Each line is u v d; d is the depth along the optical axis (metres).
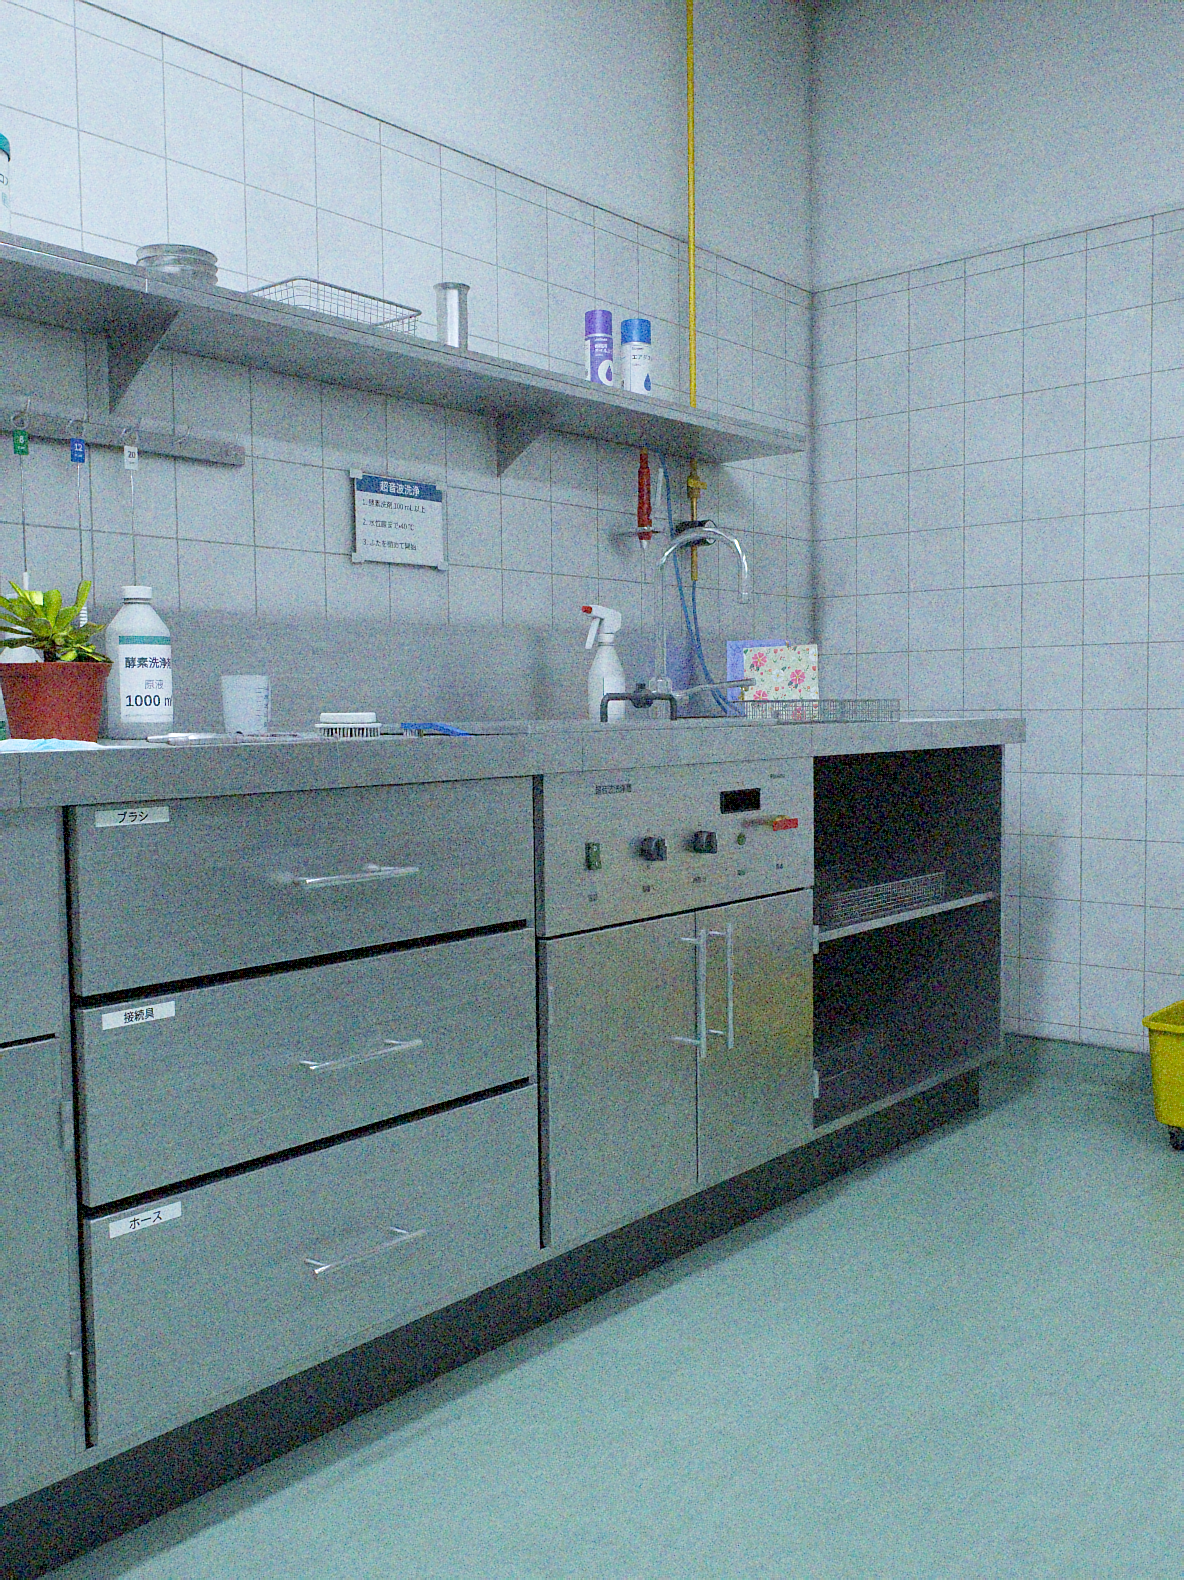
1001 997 3.167
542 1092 2.003
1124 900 3.272
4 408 2.069
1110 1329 2.080
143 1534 1.591
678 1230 2.371
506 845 1.912
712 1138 2.299
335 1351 1.739
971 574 3.471
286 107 2.431
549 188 2.936
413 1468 1.723
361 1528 1.598
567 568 3.016
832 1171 2.747
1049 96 3.282
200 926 1.550
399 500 2.636
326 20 2.490
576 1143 2.042
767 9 3.518
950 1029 3.247
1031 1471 1.699
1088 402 3.262
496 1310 2.041
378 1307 1.763
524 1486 1.680
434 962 1.818
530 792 1.945
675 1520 1.606
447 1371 1.970
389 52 2.601
